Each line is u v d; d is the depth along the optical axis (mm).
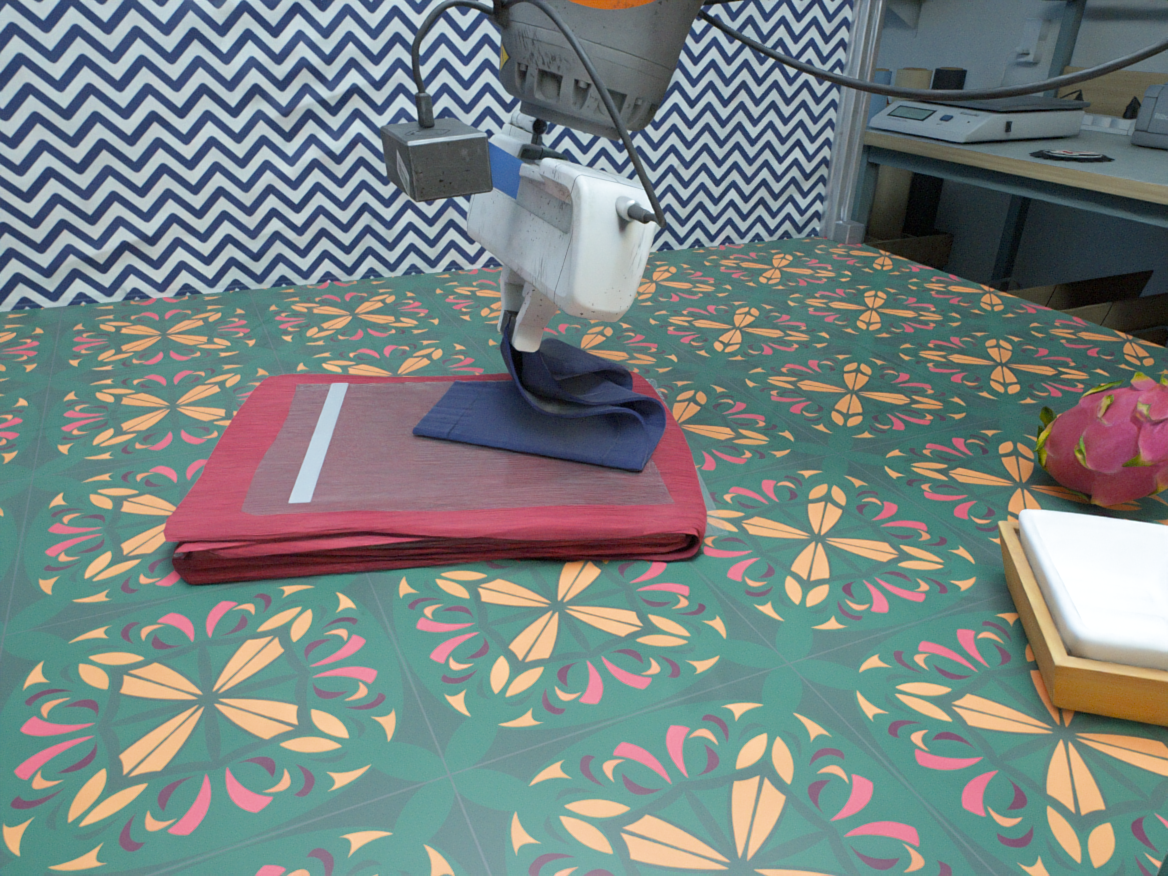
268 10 852
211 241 917
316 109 906
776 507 571
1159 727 405
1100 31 2058
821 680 426
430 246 1018
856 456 639
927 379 777
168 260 907
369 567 495
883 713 407
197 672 419
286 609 463
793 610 474
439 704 404
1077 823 356
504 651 438
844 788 367
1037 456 648
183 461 604
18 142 813
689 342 845
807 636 455
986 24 2318
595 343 835
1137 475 538
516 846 338
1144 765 385
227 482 537
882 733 396
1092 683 391
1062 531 476
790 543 533
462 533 495
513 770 371
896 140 1832
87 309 878
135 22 812
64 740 380
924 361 816
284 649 435
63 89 811
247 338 819
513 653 436
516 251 543
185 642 437
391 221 987
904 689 422
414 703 404
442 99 955
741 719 401
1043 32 2164
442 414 613
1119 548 471
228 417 668
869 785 369
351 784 362
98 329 828
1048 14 2163
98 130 835
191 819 345
